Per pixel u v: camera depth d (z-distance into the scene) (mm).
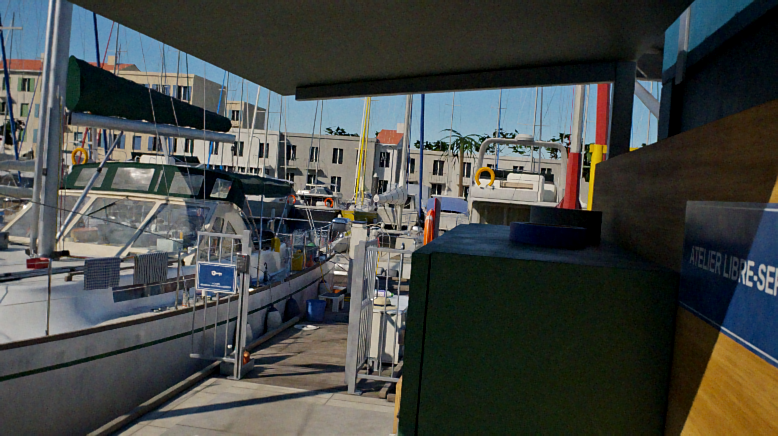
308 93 1549
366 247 6564
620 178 1152
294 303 10087
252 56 1220
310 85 1550
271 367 7282
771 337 458
